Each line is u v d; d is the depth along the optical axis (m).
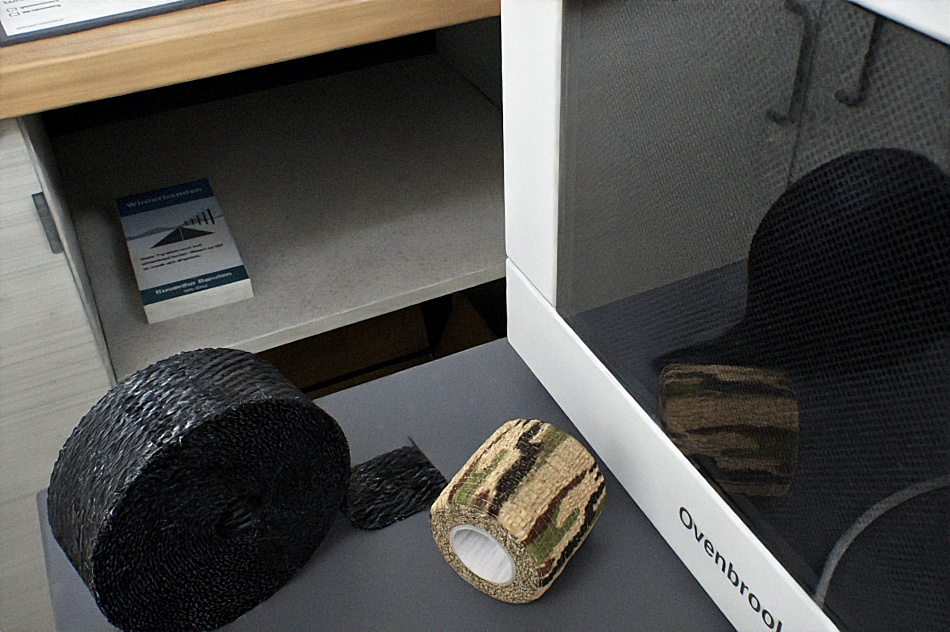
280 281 0.971
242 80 1.299
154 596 0.324
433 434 0.427
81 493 0.306
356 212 1.067
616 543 0.377
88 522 0.302
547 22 0.325
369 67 1.363
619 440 0.369
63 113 1.226
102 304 0.952
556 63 0.329
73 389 0.816
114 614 0.316
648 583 0.363
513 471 0.342
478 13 0.749
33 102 0.648
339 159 1.161
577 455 0.353
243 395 0.316
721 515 0.314
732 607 0.325
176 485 0.308
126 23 0.682
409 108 1.259
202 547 0.328
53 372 0.799
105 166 1.168
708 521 0.323
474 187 1.099
